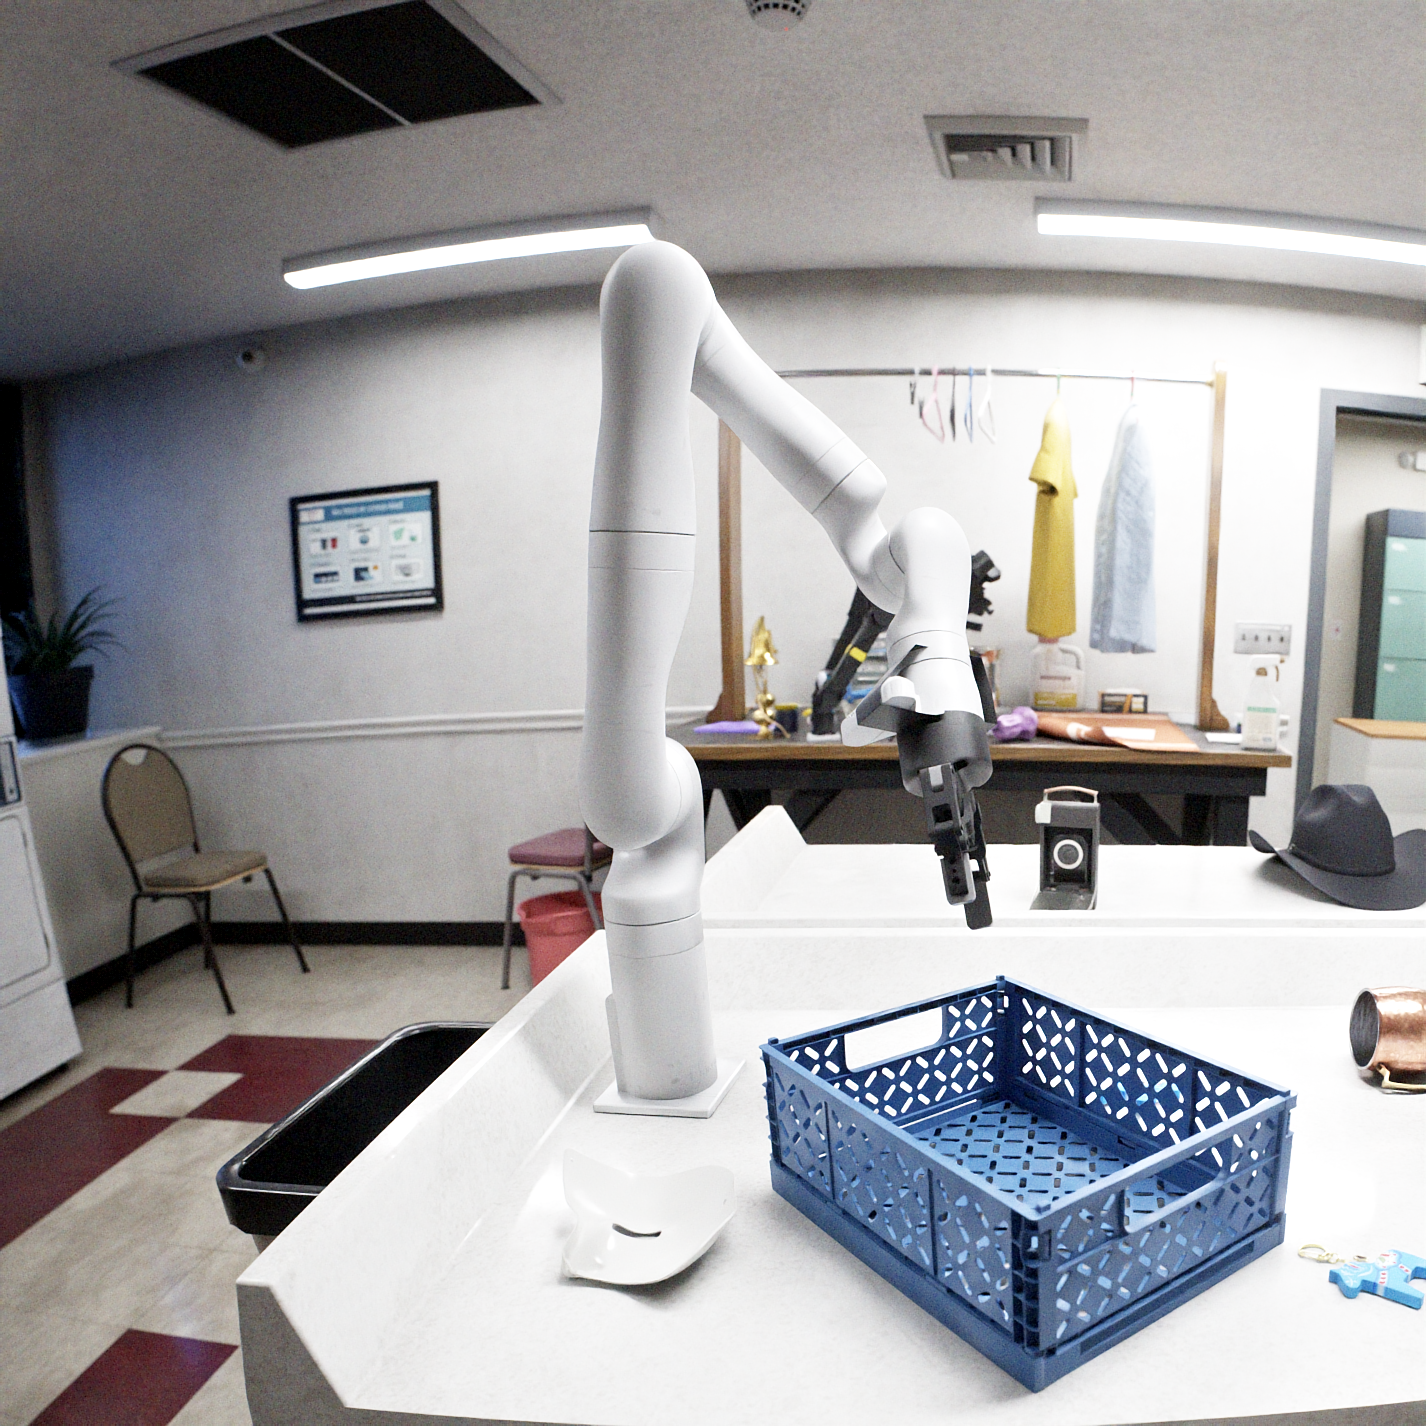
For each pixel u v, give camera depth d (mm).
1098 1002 1283
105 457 3160
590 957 1148
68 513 3205
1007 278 3363
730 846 1663
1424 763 4796
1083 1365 685
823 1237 807
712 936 1235
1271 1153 789
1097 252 3167
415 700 3644
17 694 2955
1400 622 5954
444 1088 821
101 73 1249
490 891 3912
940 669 874
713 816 3899
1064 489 2999
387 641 3560
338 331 3155
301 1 1248
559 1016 1032
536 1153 890
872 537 926
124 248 2064
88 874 3201
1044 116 2136
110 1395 1494
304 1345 561
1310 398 3573
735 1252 778
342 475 3336
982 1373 671
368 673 3589
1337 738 5234
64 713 3090
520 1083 918
